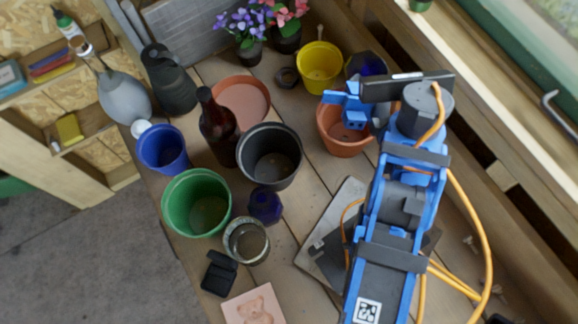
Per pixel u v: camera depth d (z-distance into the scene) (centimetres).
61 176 150.0
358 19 86.2
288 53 100.5
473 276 80.3
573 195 57.3
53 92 127.9
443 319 77.7
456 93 68.8
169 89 85.9
